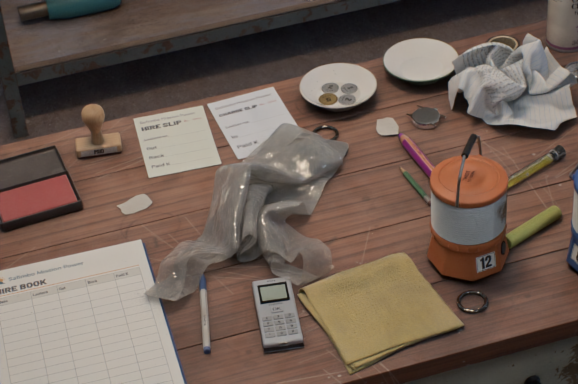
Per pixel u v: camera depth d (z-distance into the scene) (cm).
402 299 181.9
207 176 204.0
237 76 382.3
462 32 390.9
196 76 383.6
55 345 179.4
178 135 211.4
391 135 208.2
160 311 182.7
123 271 188.7
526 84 211.1
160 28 365.1
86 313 183.3
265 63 385.9
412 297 182.0
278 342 176.9
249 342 179.1
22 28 369.2
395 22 396.7
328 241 192.3
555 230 190.8
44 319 183.0
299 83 219.2
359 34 393.4
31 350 179.0
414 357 175.4
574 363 187.1
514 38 221.1
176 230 195.8
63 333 180.9
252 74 382.6
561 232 190.4
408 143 204.3
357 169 203.0
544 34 224.7
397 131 208.5
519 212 194.0
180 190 202.1
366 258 189.1
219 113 214.7
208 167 205.5
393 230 192.9
